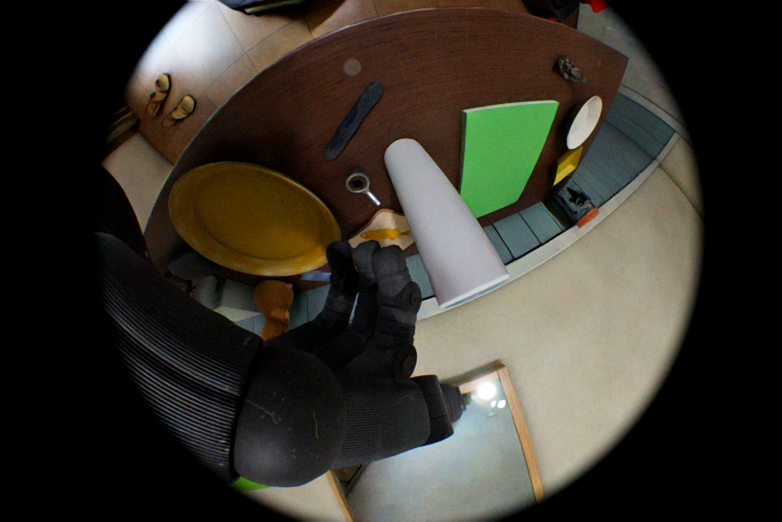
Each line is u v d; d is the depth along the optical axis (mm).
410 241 325
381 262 58
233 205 140
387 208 240
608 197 318
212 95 358
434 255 90
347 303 77
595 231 298
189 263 143
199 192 107
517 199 311
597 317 202
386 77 103
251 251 213
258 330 399
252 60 348
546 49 80
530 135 172
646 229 209
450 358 279
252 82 70
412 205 112
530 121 152
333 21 349
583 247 295
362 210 228
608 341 160
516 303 298
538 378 196
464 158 186
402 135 153
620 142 400
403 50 87
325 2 271
